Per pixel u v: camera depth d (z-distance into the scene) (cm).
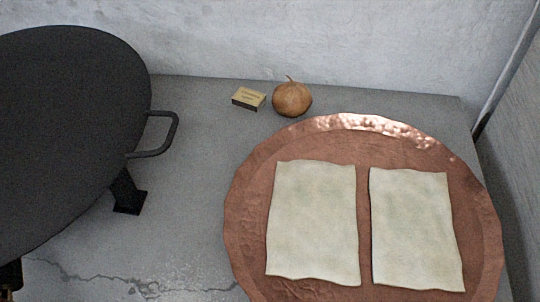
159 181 59.3
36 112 41.3
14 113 40.6
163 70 76.6
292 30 66.0
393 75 70.6
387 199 55.0
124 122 44.6
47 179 37.8
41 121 40.8
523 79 56.7
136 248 51.9
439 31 62.0
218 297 47.4
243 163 58.7
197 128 66.6
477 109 73.9
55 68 46.6
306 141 63.9
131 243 52.4
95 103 44.6
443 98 70.9
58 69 46.6
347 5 60.9
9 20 70.0
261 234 52.8
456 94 71.8
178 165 61.3
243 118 68.0
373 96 71.4
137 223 54.5
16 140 38.8
